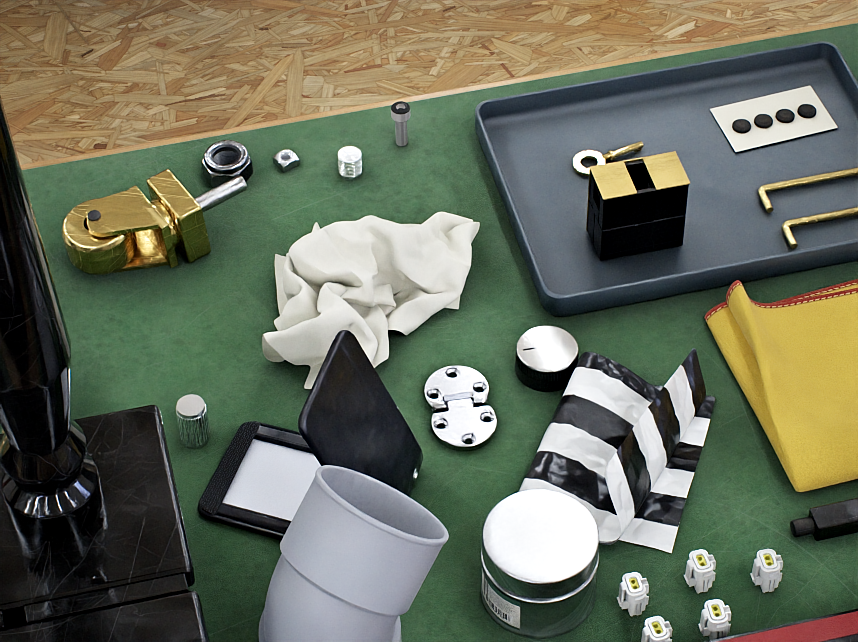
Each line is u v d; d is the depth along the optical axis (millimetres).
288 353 1348
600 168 1401
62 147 2650
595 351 1378
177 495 1194
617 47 2755
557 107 1520
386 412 1274
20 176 1008
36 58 2760
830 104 1522
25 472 1139
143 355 1382
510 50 2755
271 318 1401
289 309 1368
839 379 1349
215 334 1393
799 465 1293
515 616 1225
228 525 1292
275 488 1307
